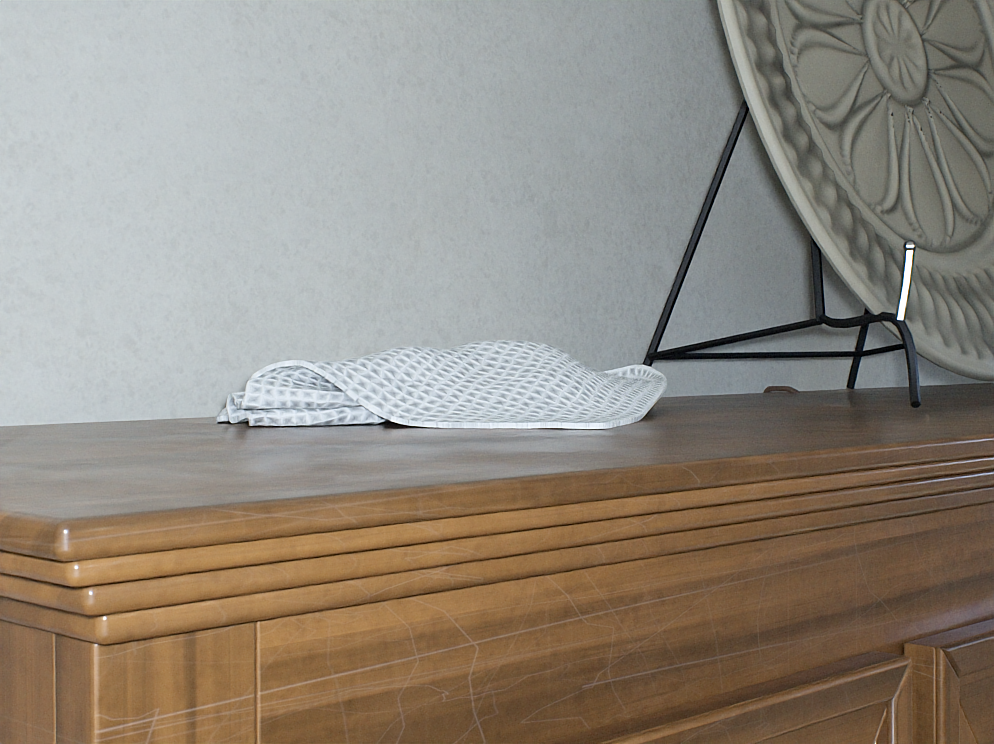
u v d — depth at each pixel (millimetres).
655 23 1146
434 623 460
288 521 377
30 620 391
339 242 931
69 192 802
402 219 967
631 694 525
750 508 541
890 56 1028
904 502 634
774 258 1257
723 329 1208
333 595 419
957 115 1080
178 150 849
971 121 1095
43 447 584
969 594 695
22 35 783
